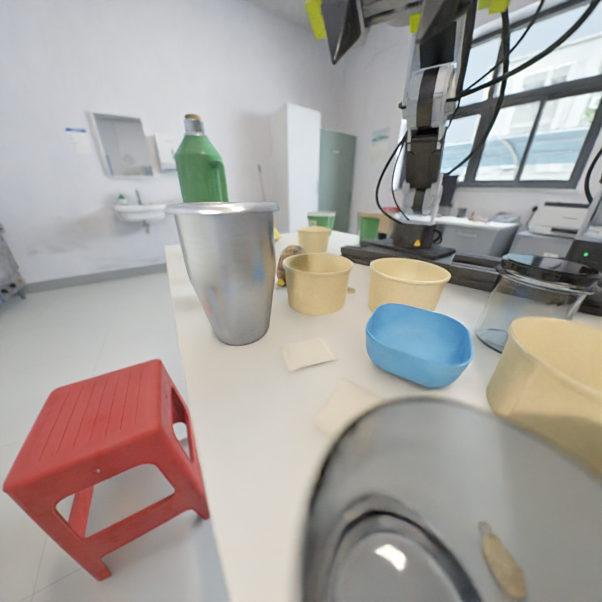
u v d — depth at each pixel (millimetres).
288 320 310
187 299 369
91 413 461
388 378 212
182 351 245
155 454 456
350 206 3600
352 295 392
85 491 547
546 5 1439
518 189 1817
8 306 1816
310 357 230
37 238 1967
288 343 262
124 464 424
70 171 1935
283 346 251
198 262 193
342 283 313
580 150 1570
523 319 183
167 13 1876
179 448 520
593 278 176
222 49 2216
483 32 1794
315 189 2996
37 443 392
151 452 450
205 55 2160
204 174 558
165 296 2063
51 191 1909
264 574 95
